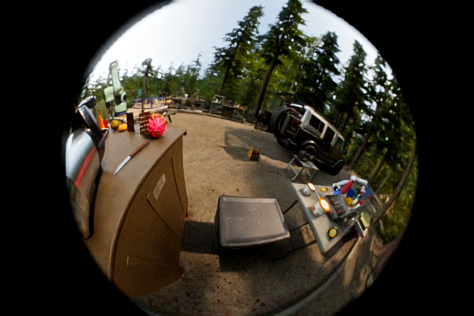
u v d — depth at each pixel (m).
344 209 0.609
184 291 0.276
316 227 0.443
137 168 0.203
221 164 1.924
